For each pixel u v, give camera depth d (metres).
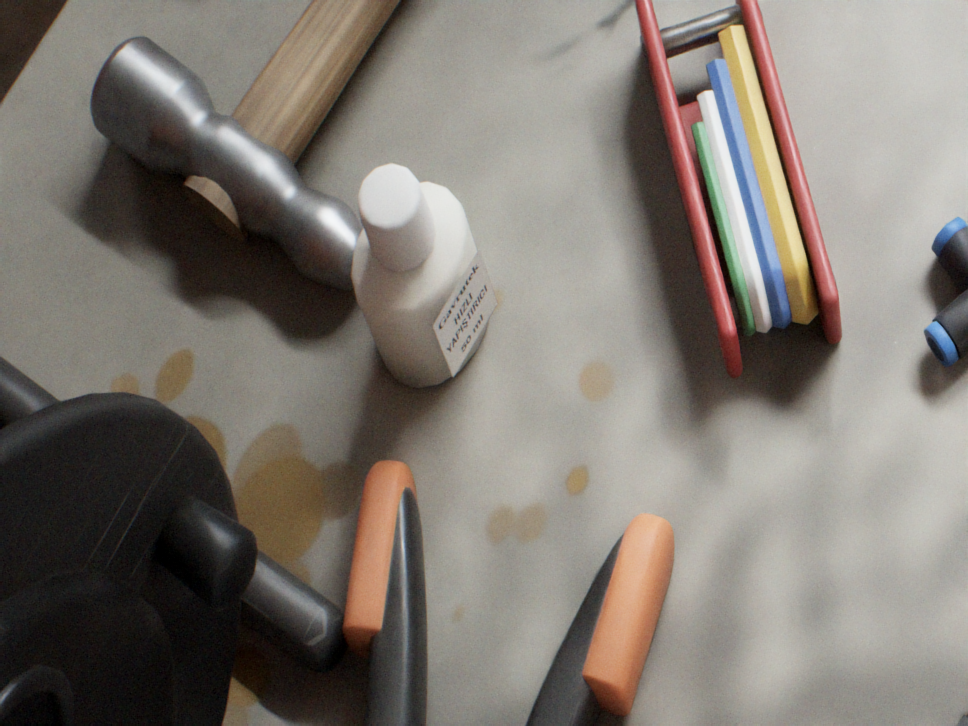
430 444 0.776
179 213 0.800
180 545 0.600
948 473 0.773
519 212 0.799
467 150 0.806
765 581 0.763
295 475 0.772
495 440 0.776
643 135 0.807
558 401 0.780
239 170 0.776
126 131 0.782
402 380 0.778
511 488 0.772
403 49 0.817
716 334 0.772
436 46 0.817
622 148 0.805
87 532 0.567
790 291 0.766
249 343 0.786
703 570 0.764
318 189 0.802
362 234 0.744
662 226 0.797
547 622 0.759
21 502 0.533
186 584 0.603
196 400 0.781
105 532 0.575
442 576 0.763
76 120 0.810
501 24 0.819
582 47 0.816
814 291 0.768
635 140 0.806
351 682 0.754
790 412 0.779
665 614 0.760
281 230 0.778
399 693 0.729
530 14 0.820
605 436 0.777
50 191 0.803
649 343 0.786
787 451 0.775
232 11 0.822
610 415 0.779
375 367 0.784
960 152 0.804
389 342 0.753
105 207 0.801
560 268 0.793
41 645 0.550
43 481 0.538
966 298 0.776
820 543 0.766
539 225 0.798
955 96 0.810
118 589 0.579
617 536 0.767
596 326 0.787
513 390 0.781
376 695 0.729
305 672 0.754
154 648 0.605
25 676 0.546
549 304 0.790
